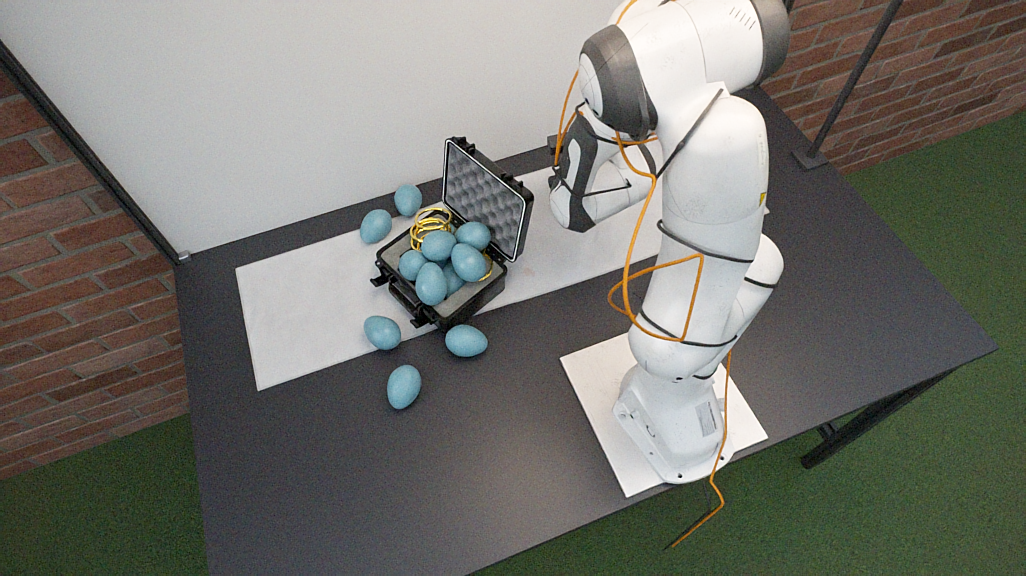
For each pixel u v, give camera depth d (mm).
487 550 984
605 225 1321
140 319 1548
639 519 1772
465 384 1136
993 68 2200
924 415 1912
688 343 732
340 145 1226
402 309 1224
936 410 1919
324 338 1194
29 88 903
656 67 601
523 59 1223
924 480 1808
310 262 1291
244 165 1179
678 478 1020
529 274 1260
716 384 1113
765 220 1318
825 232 1297
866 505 1776
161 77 983
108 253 1342
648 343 758
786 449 1868
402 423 1100
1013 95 2437
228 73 1019
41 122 1060
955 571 1679
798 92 1853
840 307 1201
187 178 1154
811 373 1129
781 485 1812
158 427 1959
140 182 1124
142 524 1802
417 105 1217
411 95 1192
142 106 1009
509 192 1098
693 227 662
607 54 604
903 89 2073
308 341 1192
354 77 1113
